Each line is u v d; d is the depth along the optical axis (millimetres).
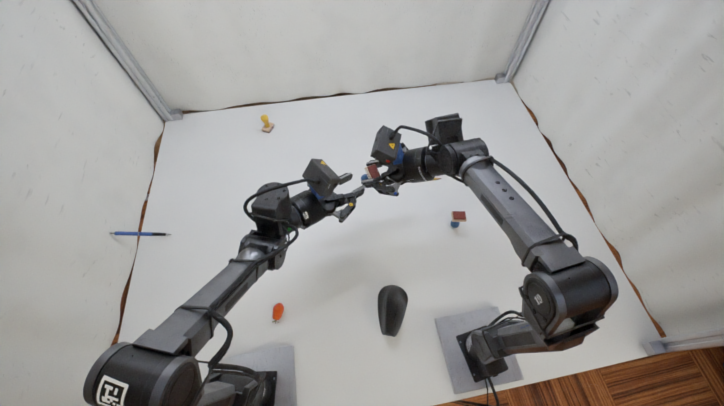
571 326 409
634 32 719
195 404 351
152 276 807
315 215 649
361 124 1090
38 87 619
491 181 487
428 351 725
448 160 552
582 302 350
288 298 783
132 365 308
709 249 622
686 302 680
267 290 793
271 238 577
